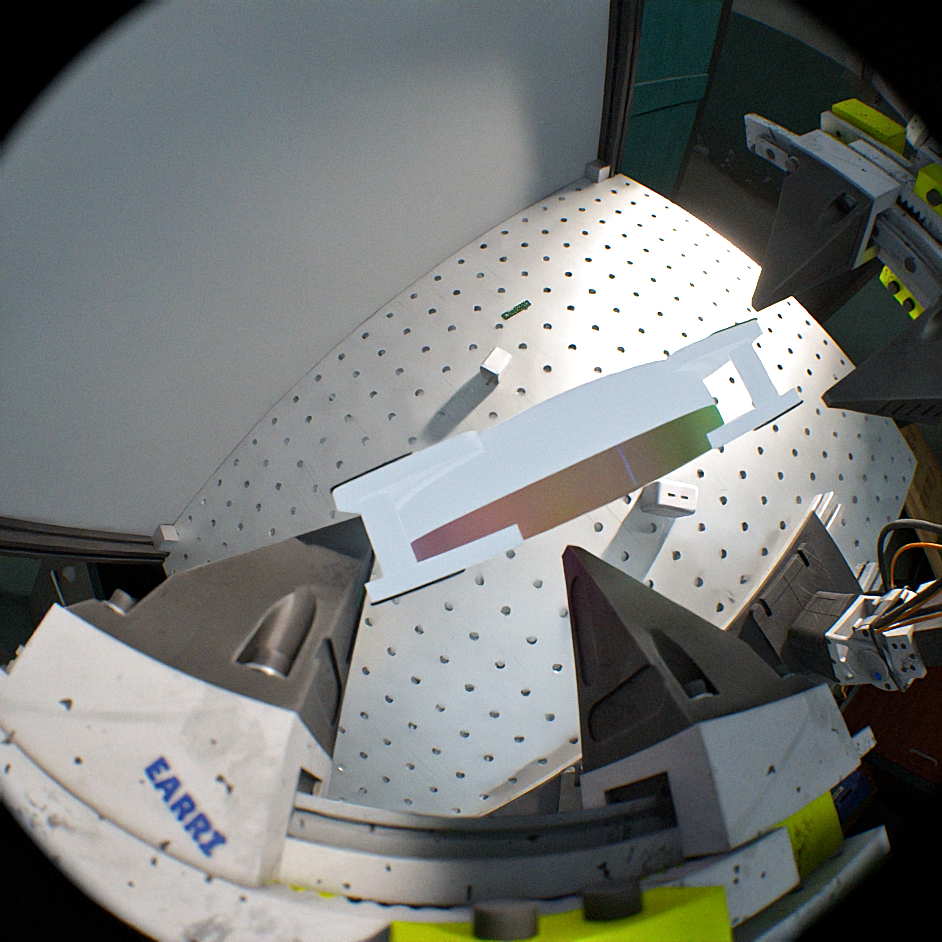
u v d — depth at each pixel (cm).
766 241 122.5
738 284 45.0
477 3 16.9
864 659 16.7
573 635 8.2
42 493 25.3
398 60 20.9
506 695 38.7
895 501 32.5
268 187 26.0
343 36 15.7
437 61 22.8
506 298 50.2
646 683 5.1
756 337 7.2
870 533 33.0
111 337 24.2
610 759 5.1
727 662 5.1
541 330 48.1
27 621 51.8
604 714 6.0
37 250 11.6
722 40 38.4
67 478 28.2
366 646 42.6
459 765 37.2
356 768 38.7
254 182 24.5
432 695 40.0
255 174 23.8
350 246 39.9
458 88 27.4
